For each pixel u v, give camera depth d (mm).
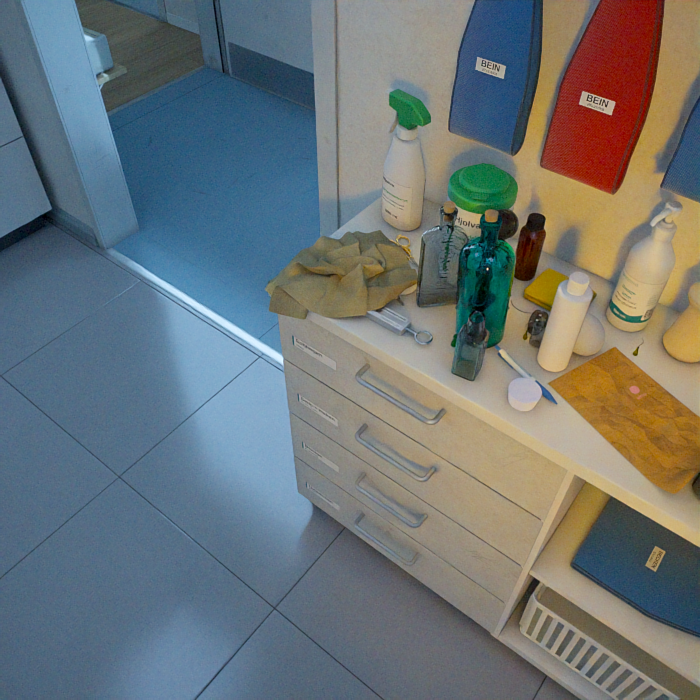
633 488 927
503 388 1047
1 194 2424
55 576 1727
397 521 1488
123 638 1623
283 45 3194
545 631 1510
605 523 1300
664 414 1010
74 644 1613
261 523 1830
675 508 906
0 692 1539
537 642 1480
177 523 1829
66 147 2289
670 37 920
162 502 1872
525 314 1157
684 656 1147
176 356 2239
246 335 2300
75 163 2318
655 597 1203
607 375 1063
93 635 1627
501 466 1107
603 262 1207
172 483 1913
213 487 1905
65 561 1755
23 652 1600
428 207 1364
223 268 2538
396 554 1511
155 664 1583
